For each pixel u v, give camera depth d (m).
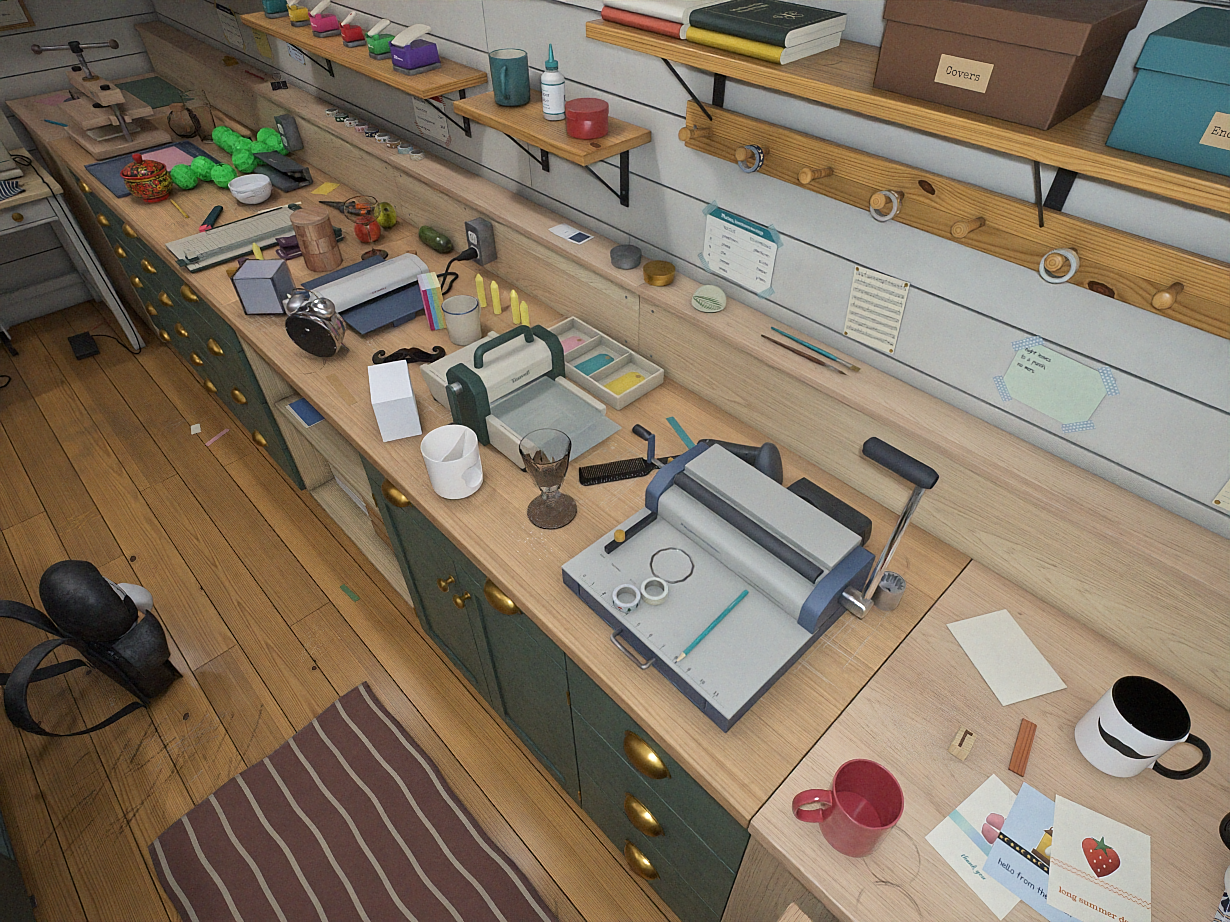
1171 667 1.026
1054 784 0.924
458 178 1.880
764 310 1.393
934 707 1.002
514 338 1.406
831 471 1.334
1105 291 0.923
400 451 1.390
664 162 1.393
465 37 1.652
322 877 1.648
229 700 1.975
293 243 1.939
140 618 2.170
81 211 3.043
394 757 1.847
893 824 0.798
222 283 1.861
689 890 1.344
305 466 2.362
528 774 1.824
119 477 2.613
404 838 1.708
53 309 3.429
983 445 1.117
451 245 1.965
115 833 1.725
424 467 1.357
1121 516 1.008
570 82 1.474
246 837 1.711
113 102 2.400
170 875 1.648
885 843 0.873
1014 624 1.098
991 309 1.063
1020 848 0.868
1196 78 0.641
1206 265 0.832
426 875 1.650
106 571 2.300
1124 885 0.839
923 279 1.118
